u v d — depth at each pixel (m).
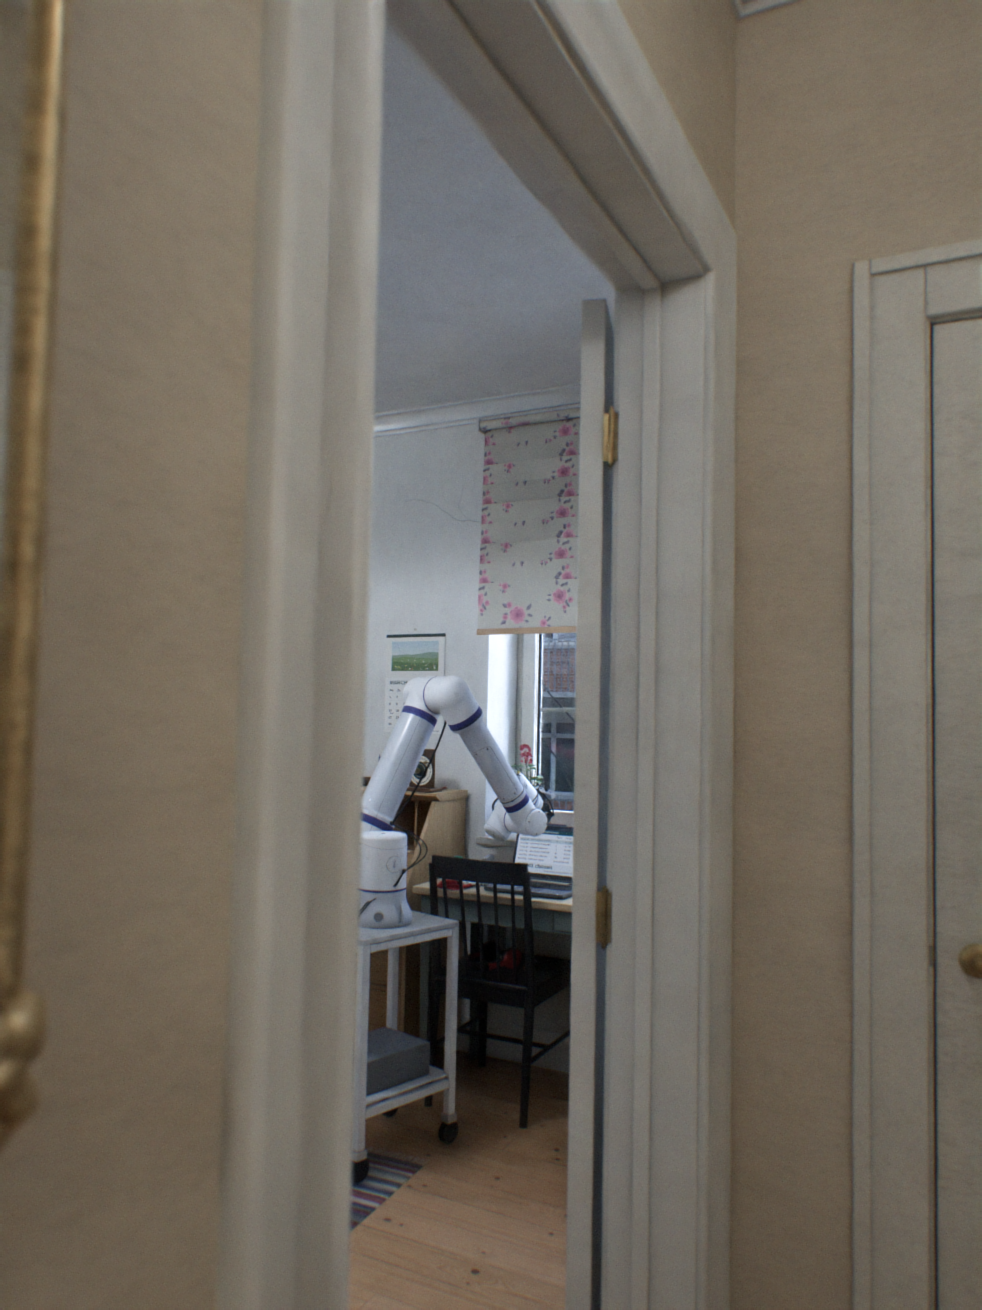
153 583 0.511
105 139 0.486
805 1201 1.550
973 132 1.531
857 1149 1.497
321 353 0.603
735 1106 1.610
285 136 0.581
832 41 1.642
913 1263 1.459
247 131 0.579
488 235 2.656
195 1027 0.536
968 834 1.476
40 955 0.449
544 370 3.677
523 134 1.140
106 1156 0.482
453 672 4.091
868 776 1.523
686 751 1.482
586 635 1.568
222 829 0.556
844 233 1.613
